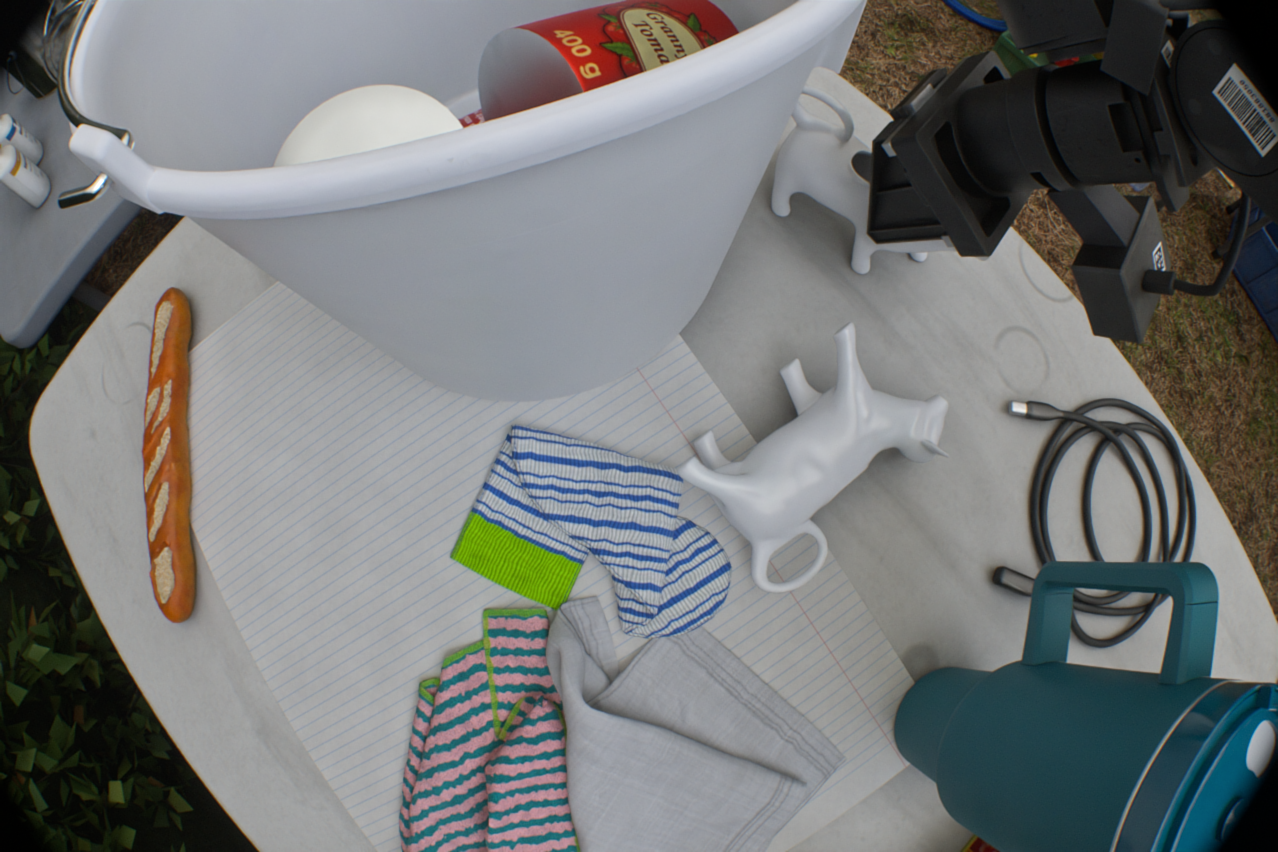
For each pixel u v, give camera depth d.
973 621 0.371
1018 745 0.206
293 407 0.401
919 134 0.249
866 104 0.451
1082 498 0.386
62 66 0.129
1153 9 0.120
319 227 0.148
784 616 0.374
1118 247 0.231
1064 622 0.258
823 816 0.346
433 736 0.342
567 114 0.120
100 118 0.138
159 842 0.460
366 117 0.222
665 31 0.265
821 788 0.350
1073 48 0.177
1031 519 0.381
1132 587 0.194
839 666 0.367
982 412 0.399
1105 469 0.390
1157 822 0.111
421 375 0.377
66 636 0.472
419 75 0.400
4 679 0.364
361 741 0.356
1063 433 0.390
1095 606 0.364
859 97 0.453
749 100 0.159
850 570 0.379
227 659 0.365
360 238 0.156
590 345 0.304
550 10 0.379
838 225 0.427
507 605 0.375
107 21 0.148
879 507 0.387
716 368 0.405
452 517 0.386
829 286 0.417
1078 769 0.163
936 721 0.299
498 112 0.295
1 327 0.421
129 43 0.168
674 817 0.335
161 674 0.360
